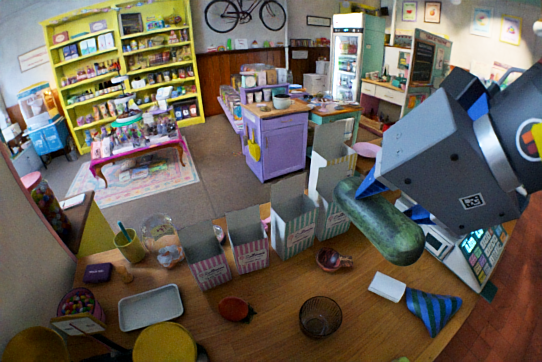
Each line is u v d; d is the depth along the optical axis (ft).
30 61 7.998
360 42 9.775
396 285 1.358
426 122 0.440
